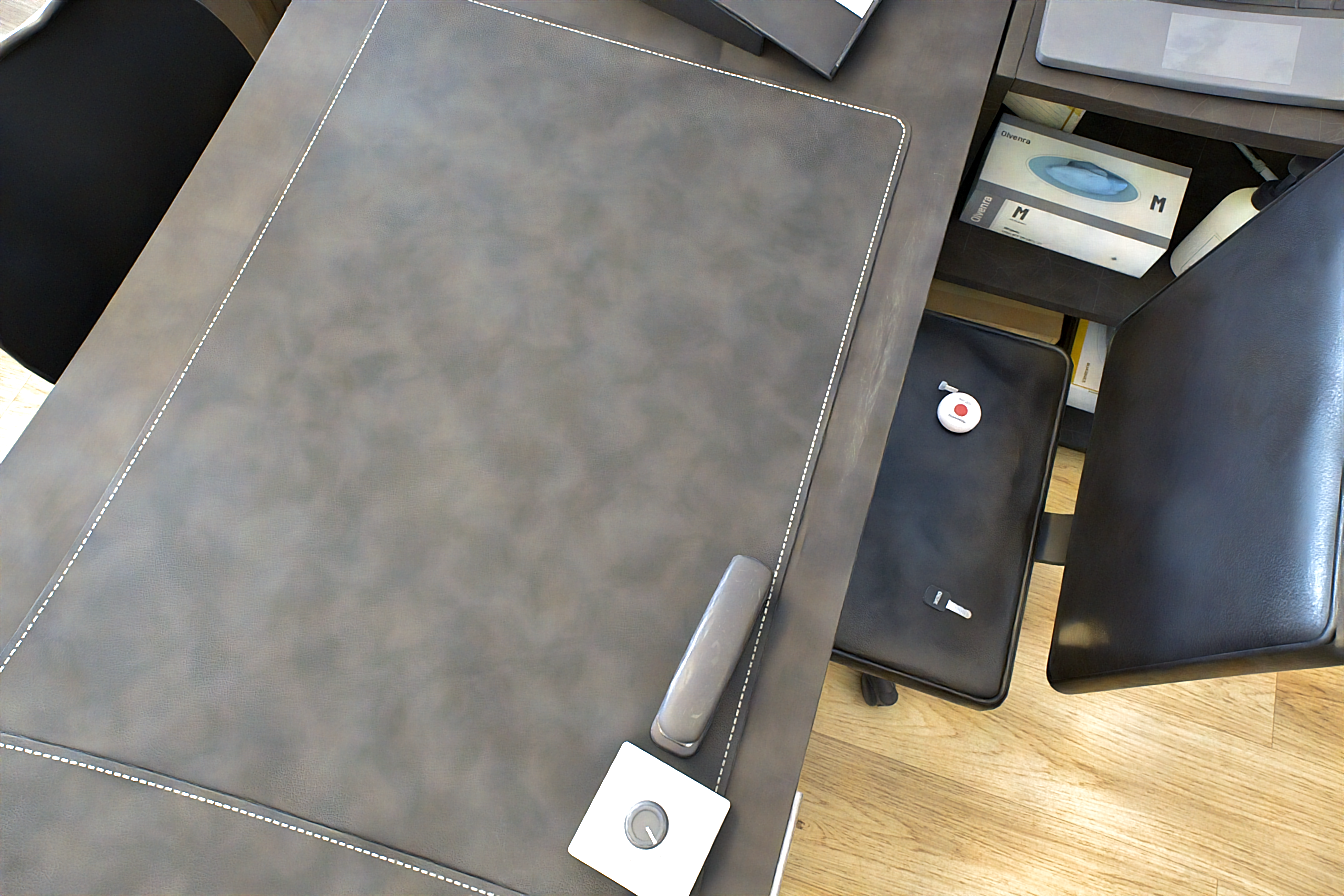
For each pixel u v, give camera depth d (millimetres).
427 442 730
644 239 797
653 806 598
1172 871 1315
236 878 621
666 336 766
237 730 655
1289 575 593
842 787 1341
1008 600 982
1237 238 798
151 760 648
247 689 664
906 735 1367
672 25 880
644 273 786
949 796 1340
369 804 639
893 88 859
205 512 708
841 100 850
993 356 1077
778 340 766
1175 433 782
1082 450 1474
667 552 702
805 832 1320
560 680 669
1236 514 654
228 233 795
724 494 719
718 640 624
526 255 790
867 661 962
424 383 747
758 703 668
